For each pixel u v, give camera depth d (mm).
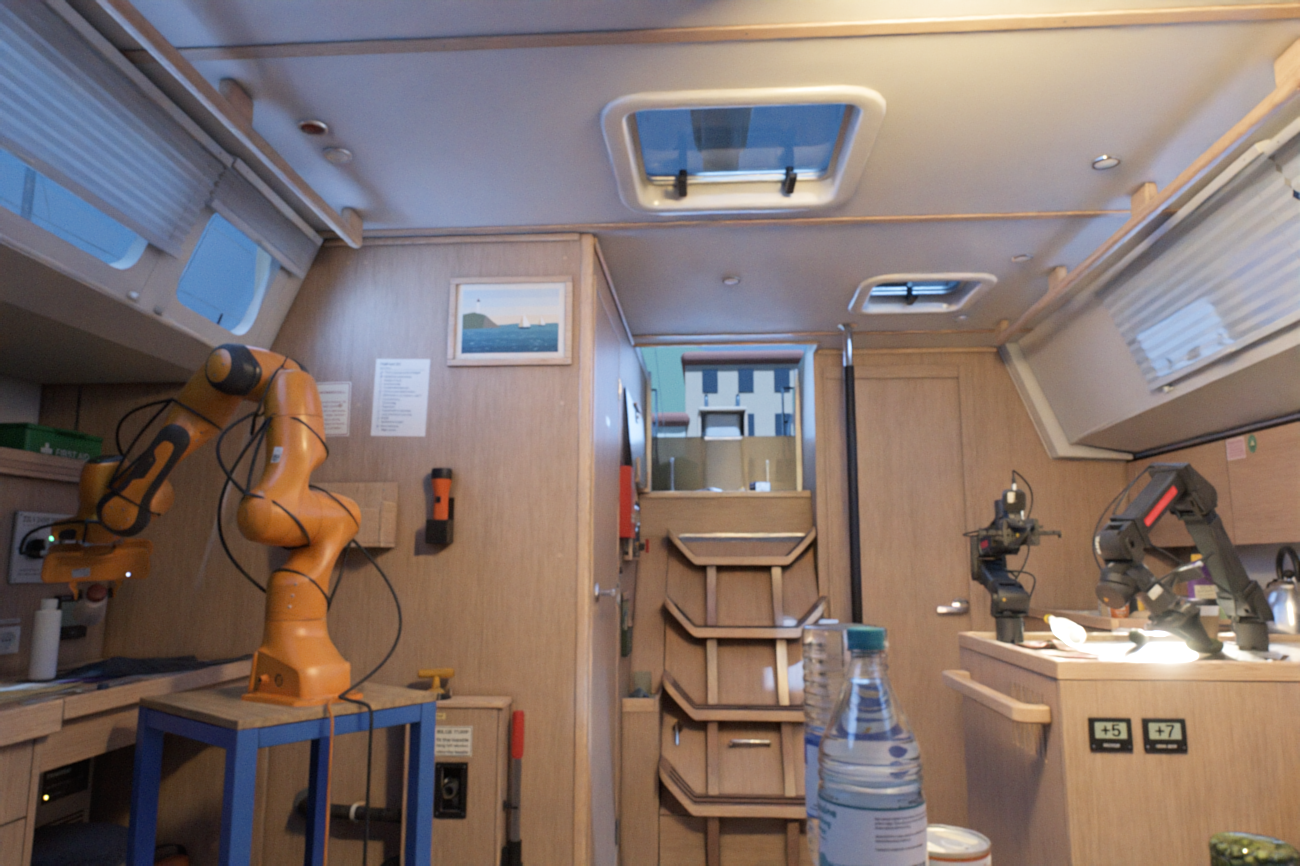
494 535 2268
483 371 2336
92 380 2368
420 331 2365
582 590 2225
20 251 1509
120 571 1912
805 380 3964
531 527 2264
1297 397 2400
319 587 1653
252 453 2345
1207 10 1405
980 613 3463
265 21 1446
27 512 2031
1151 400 2740
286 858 2182
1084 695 1514
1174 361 2504
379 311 2381
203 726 1453
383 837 2174
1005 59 1554
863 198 2148
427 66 1577
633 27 1462
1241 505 2751
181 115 1695
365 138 1845
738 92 1652
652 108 1699
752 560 3516
